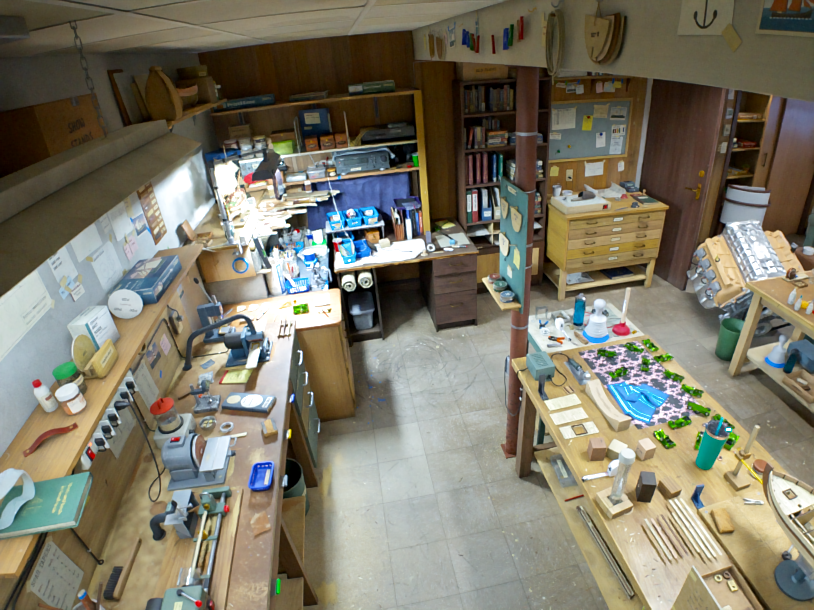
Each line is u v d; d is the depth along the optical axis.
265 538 1.440
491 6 1.762
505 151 4.204
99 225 1.778
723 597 1.204
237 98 3.441
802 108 4.545
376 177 4.007
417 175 4.185
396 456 2.842
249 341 2.318
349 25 2.430
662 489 1.568
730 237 3.644
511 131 4.121
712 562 1.310
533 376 2.185
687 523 1.417
